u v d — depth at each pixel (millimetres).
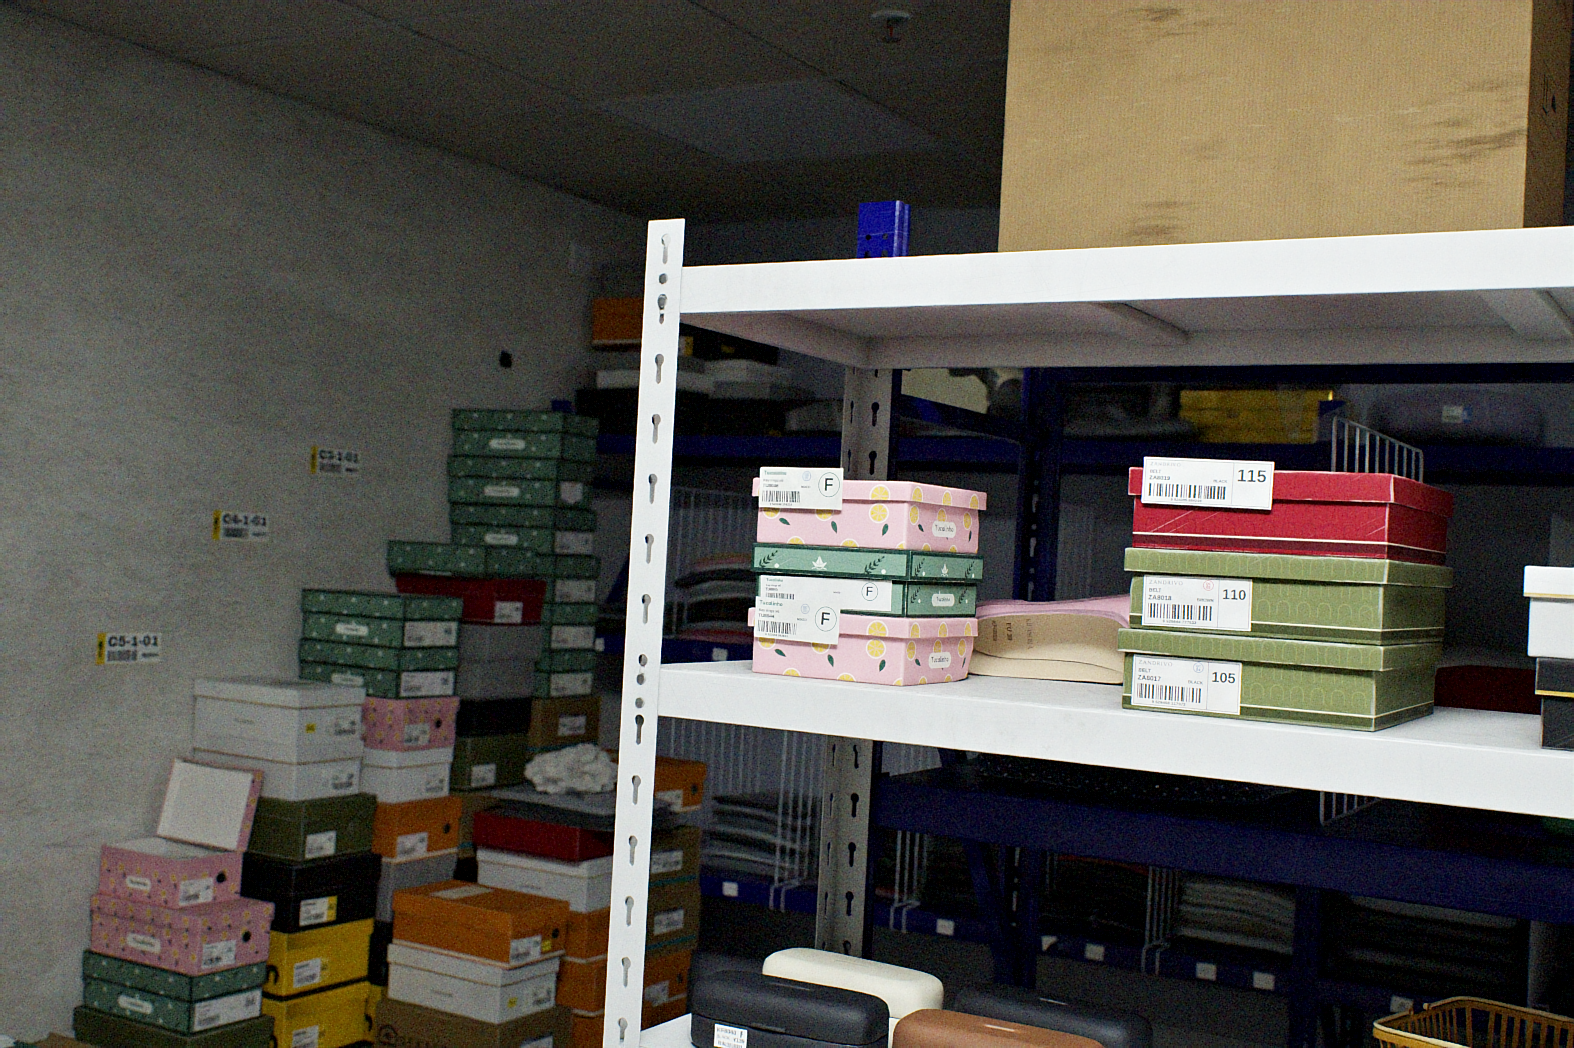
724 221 5016
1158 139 1807
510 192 4528
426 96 3784
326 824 3564
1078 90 1855
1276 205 1741
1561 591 1147
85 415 3440
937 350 1774
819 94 3578
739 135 3967
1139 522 1294
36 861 3380
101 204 3455
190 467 3667
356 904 3636
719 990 1461
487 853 3938
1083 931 3891
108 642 3505
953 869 4111
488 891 3733
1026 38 1887
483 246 4445
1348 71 1711
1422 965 3490
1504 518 3936
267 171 3820
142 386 3555
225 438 3745
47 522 3375
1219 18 1780
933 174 4277
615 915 1476
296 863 3509
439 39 3344
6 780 3318
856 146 4012
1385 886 1553
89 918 3490
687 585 4478
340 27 3301
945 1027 1365
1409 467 3507
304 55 3508
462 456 4295
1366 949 3551
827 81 3475
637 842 1507
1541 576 1153
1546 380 1937
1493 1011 1444
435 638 3846
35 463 3347
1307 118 1730
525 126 4010
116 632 3521
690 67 3443
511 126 4017
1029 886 2223
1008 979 2218
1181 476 1275
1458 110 1657
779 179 4429
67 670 3425
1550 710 1148
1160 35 1811
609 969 1477
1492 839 1617
